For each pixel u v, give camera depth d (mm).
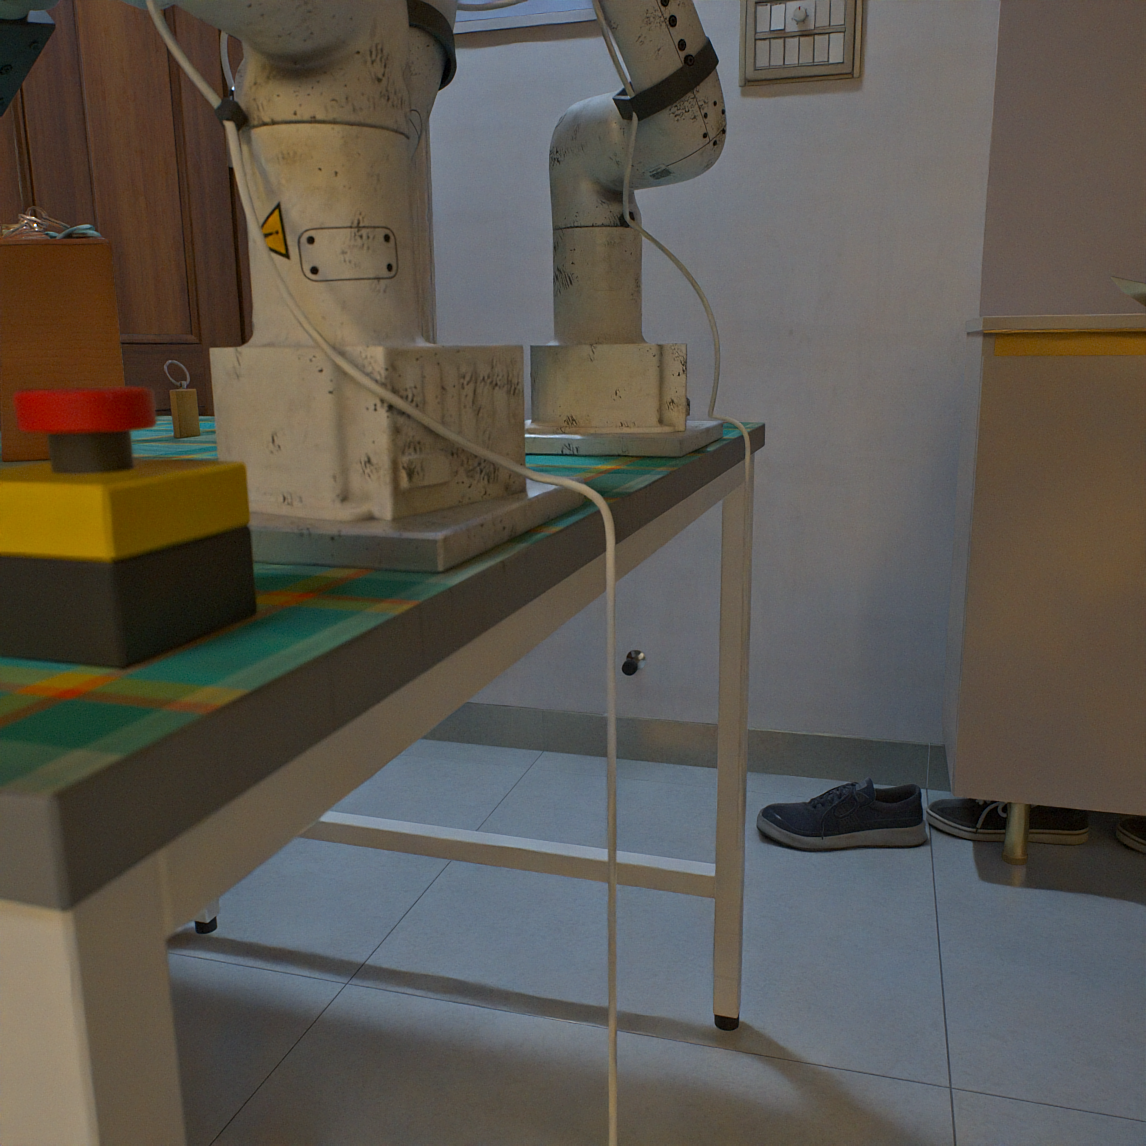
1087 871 1776
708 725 2209
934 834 1915
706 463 904
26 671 308
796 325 2008
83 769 236
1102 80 1772
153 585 317
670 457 865
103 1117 257
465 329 2193
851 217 1942
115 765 241
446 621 409
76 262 888
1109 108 1777
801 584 2105
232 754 282
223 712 278
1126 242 1810
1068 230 1831
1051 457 1581
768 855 1844
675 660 2212
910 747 2100
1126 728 1630
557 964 1526
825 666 2125
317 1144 1186
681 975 1496
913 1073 1291
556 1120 1219
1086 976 1483
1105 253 1823
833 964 1519
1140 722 1622
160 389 2013
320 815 347
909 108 1879
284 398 474
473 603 434
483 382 510
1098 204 1811
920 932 1598
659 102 801
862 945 1566
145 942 268
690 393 2090
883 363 1978
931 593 2039
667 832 1935
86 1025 250
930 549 2022
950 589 2016
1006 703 1672
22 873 230
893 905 1676
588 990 1464
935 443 1981
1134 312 1829
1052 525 1600
